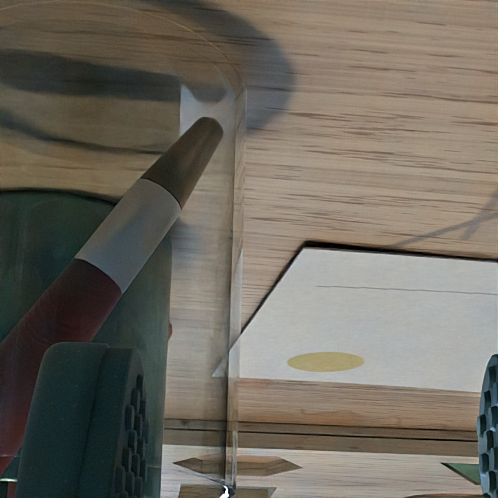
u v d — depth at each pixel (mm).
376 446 541
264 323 382
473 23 210
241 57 223
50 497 109
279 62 225
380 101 239
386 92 235
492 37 214
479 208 292
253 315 382
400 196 285
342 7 206
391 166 269
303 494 665
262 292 359
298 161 267
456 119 246
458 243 315
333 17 209
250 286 354
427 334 395
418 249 320
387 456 547
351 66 226
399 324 384
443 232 308
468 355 420
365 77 230
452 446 544
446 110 242
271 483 630
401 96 237
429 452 542
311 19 210
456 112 243
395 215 297
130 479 121
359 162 267
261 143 259
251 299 366
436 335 396
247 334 394
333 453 543
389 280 341
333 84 233
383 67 226
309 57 223
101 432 116
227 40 217
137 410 125
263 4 206
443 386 465
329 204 291
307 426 541
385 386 470
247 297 364
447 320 379
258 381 466
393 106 241
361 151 262
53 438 115
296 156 265
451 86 232
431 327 387
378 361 429
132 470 126
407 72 227
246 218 301
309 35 215
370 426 544
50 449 114
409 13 207
